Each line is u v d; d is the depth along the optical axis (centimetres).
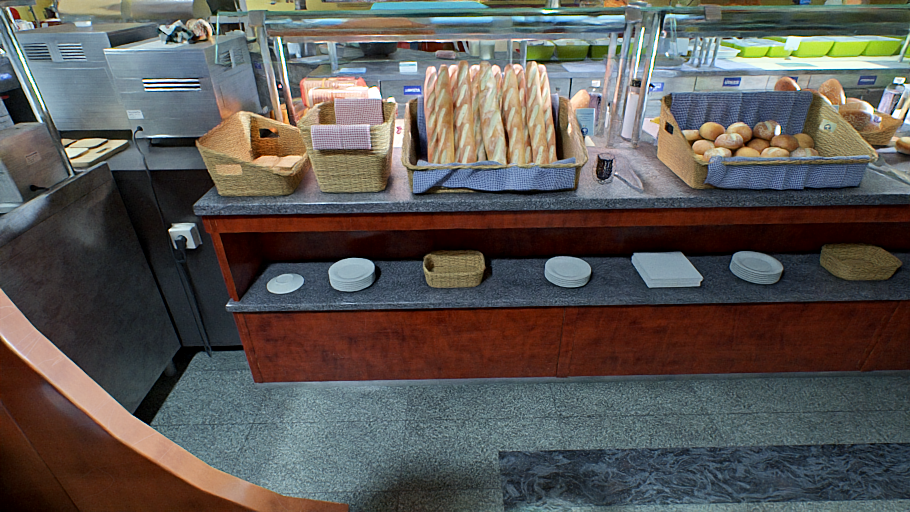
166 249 188.3
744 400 197.1
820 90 210.3
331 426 187.8
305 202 158.0
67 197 150.0
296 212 159.3
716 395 199.6
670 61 337.4
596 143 208.6
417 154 190.6
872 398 197.4
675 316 188.9
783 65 350.6
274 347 193.4
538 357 198.7
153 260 190.7
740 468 170.4
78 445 34.8
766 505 158.6
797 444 178.7
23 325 31.2
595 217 165.5
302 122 156.8
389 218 164.3
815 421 187.7
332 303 179.4
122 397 173.3
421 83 342.4
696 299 181.1
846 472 168.7
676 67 340.1
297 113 222.7
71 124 198.2
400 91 345.0
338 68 355.7
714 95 182.6
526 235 202.7
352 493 163.6
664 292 183.5
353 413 193.2
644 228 202.0
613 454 175.8
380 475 169.3
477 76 181.8
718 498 160.8
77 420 33.5
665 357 200.0
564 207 160.1
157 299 194.8
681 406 194.7
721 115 185.0
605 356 199.1
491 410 193.9
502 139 165.1
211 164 155.3
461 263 199.1
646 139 212.9
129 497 38.1
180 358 221.7
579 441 180.8
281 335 190.3
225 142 171.4
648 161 188.6
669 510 157.4
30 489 37.3
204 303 201.9
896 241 207.5
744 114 186.3
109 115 196.6
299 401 198.8
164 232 184.4
